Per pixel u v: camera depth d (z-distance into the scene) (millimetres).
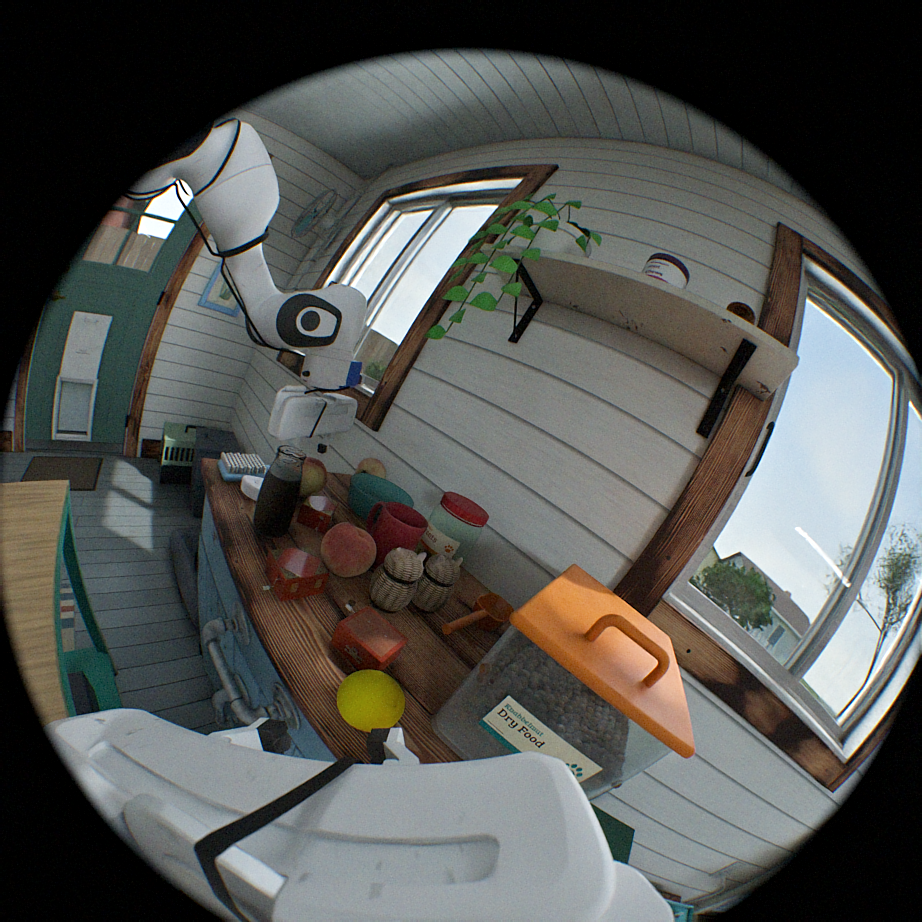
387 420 780
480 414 636
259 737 96
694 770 364
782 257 212
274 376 1230
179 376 1156
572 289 438
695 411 415
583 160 428
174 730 60
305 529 458
